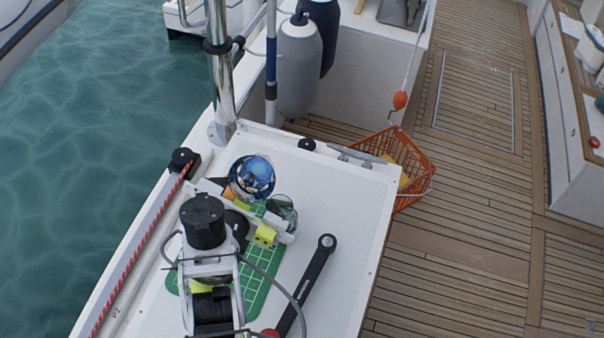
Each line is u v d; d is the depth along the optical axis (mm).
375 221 1021
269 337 506
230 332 491
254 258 943
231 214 670
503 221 2033
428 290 1803
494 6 3322
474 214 2051
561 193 1972
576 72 2144
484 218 2039
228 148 1130
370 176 1101
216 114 1133
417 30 1871
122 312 867
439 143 2318
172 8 3864
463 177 2186
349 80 2118
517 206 2092
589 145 1791
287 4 1959
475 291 1804
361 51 1960
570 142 2003
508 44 2981
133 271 921
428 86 2598
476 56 2839
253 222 688
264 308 879
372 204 1049
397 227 1988
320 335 850
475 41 2953
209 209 562
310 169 1103
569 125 2063
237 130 1170
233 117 1152
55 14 1454
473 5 3284
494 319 1722
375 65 1994
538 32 2964
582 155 1819
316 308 885
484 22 3135
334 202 1047
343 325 865
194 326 506
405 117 2421
